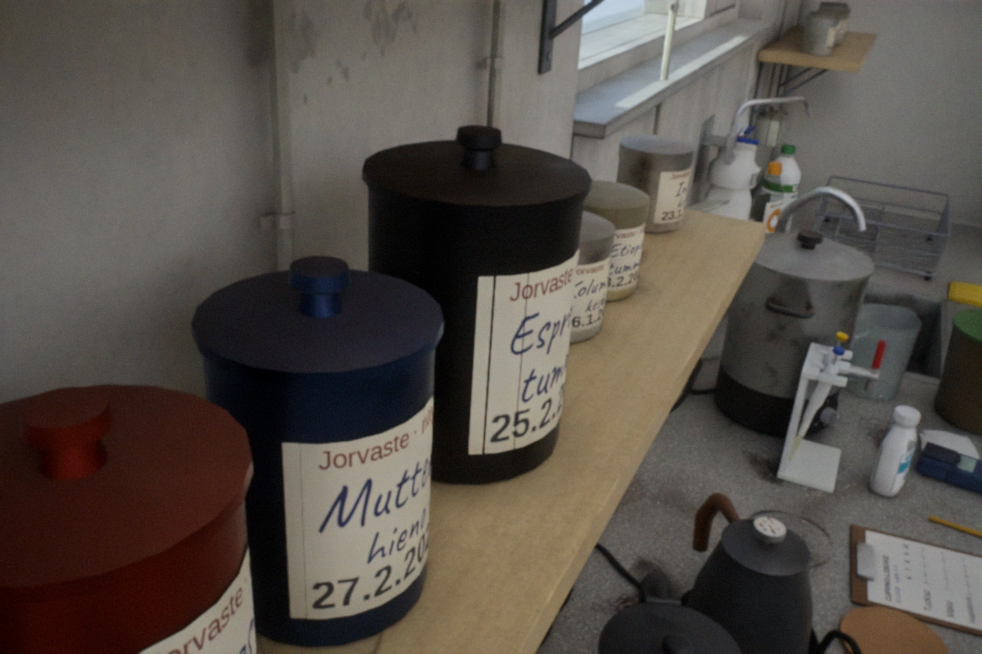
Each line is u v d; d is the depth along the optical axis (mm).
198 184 455
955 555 1202
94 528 226
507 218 413
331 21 527
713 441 1432
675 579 1134
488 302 429
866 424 1508
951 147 2530
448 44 666
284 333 330
